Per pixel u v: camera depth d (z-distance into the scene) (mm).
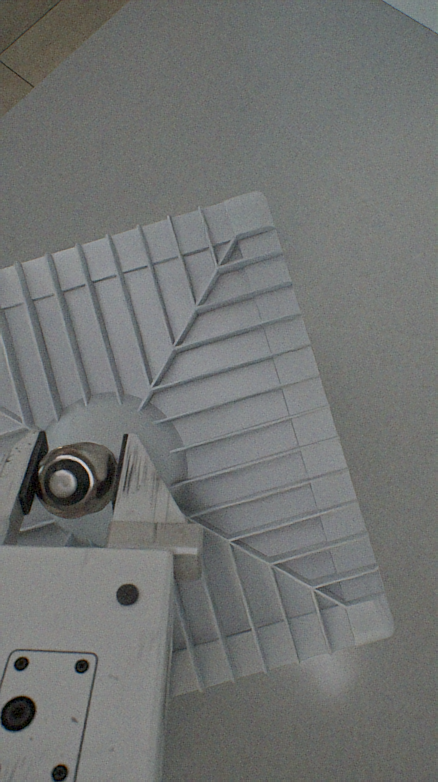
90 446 235
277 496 283
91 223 572
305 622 276
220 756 446
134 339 279
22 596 174
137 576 180
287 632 276
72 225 573
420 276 536
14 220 578
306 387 282
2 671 158
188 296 290
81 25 1779
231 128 590
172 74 611
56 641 165
